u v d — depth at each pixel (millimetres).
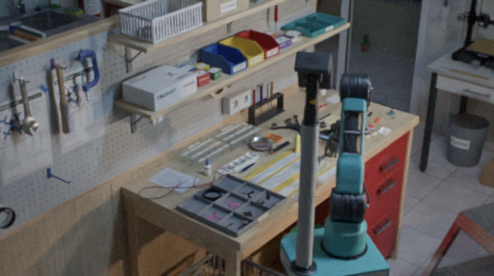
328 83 2178
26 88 2487
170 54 2991
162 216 2904
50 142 2638
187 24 2738
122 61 2795
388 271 2464
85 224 2905
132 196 2975
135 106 2777
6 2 4757
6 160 2511
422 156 4765
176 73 2867
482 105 5005
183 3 2884
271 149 3240
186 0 2805
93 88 2720
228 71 3044
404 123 3511
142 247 3226
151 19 2587
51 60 2528
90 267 3004
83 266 2969
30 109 2525
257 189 2968
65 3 5134
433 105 4581
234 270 2739
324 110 3635
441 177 4756
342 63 5621
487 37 4805
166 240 3345
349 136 2434
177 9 2943
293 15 3592
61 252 2849
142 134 3006
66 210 2802
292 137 3381
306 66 2086
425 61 5160
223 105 3360
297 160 3189
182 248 3460
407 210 4413
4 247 2621
